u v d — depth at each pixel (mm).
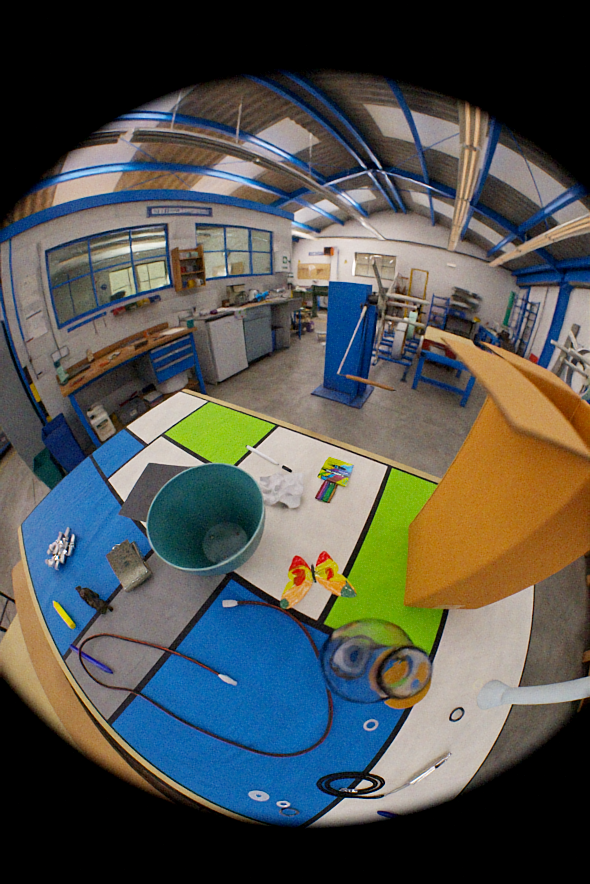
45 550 259
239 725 133
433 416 2266
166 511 313
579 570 735
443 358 2278
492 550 138
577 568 757
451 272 4919
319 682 199
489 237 2855
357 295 1752
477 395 2800
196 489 362
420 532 324
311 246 6513
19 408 910
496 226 2014
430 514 304
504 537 128
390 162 1655
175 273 1858
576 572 738
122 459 509
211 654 219
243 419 647
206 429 611
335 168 2151
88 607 214
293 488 463
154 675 167
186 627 245
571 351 740
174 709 130
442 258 4760
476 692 135
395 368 3259
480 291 4768
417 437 1979
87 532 331
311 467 511
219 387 2660
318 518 413
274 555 355
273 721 146
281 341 3711
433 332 2722
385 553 357
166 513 312
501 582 161
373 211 4579
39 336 862
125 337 1777
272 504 434
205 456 529
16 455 1578
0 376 599
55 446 1137
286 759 90
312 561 349
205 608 275
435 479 485
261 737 121
